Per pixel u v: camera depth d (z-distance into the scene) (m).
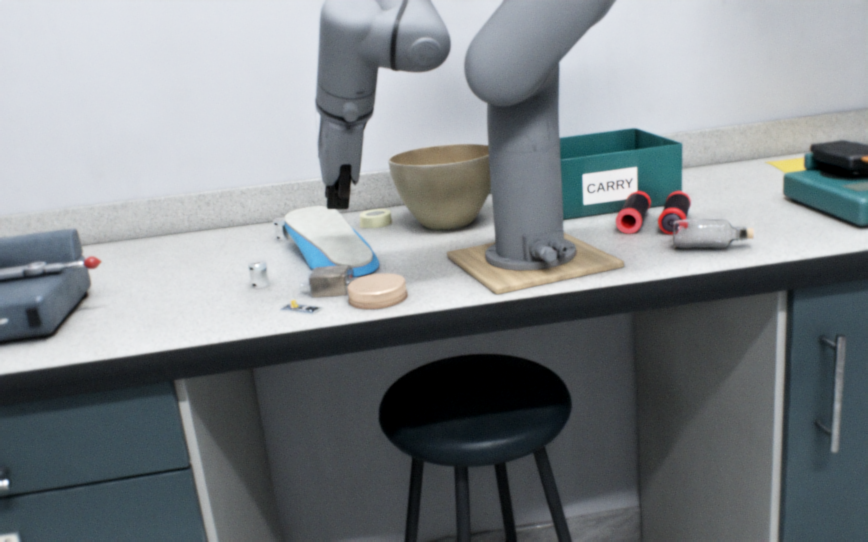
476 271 1.057
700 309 1.314
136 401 0.963
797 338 1.068
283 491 1.657
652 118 1.534
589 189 1.277
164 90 1.394
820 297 1.055
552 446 1.718
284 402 1.599
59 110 1.379
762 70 1.537
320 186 1.461
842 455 1.135
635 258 1.074
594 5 0.867
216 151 1.436
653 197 1.299
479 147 1.357
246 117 1.426
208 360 0.936
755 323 1.138
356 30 0.897
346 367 1.596
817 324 1.066
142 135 1.411
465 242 1.223
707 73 1.523
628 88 1.510
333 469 1.658
